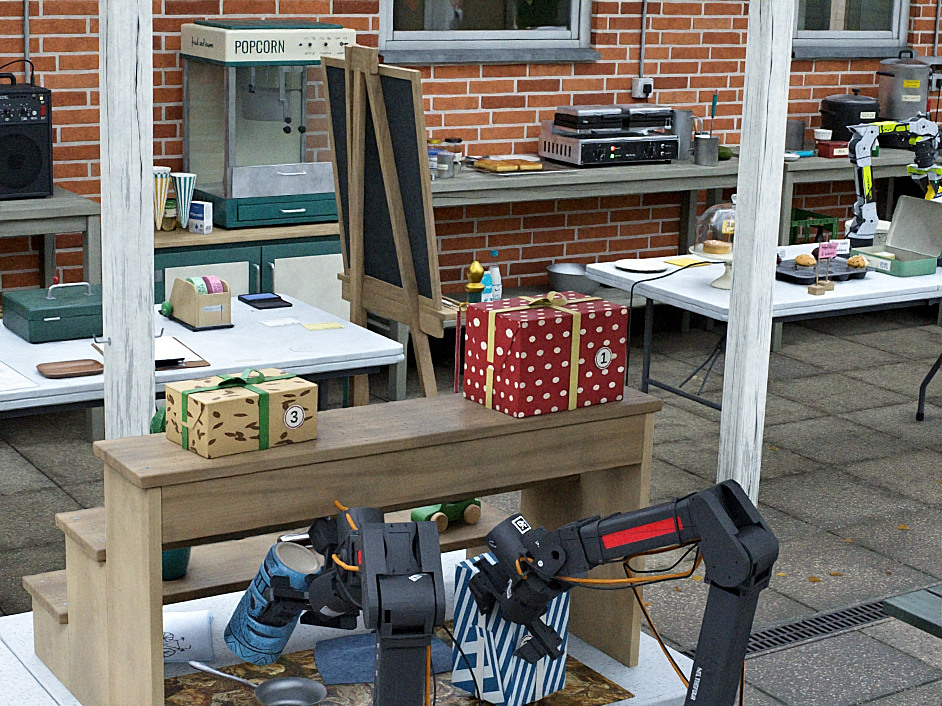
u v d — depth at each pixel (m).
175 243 6.119
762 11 4.891
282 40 6.268
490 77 7.365
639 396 2.570
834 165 7.797
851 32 8.497
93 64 6.416
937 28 8.707
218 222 6.376
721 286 5.494
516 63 7.420
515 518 2.290
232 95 6.208
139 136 3.944
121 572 2.257
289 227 6.452
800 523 5.580
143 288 4.033
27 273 6.459
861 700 4.286
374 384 7.094
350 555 2.126
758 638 4.657
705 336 8.124
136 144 3.944
